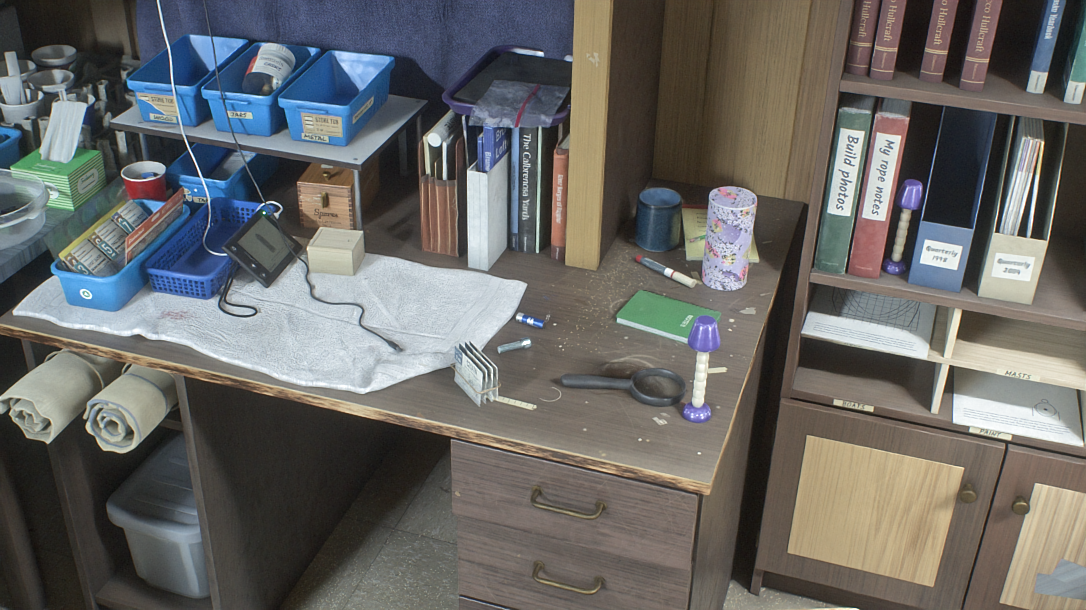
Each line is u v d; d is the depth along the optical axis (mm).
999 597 2309
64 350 2036
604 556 1833
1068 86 1863
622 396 1843
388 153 2542
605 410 1813
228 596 2240
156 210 2179
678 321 2000
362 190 2281
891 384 2265
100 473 2287
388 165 2494
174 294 2041
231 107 2168
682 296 2090
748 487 2550
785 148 2358
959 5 2105
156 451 2401
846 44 1909
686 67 2340
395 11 2329
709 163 2424
